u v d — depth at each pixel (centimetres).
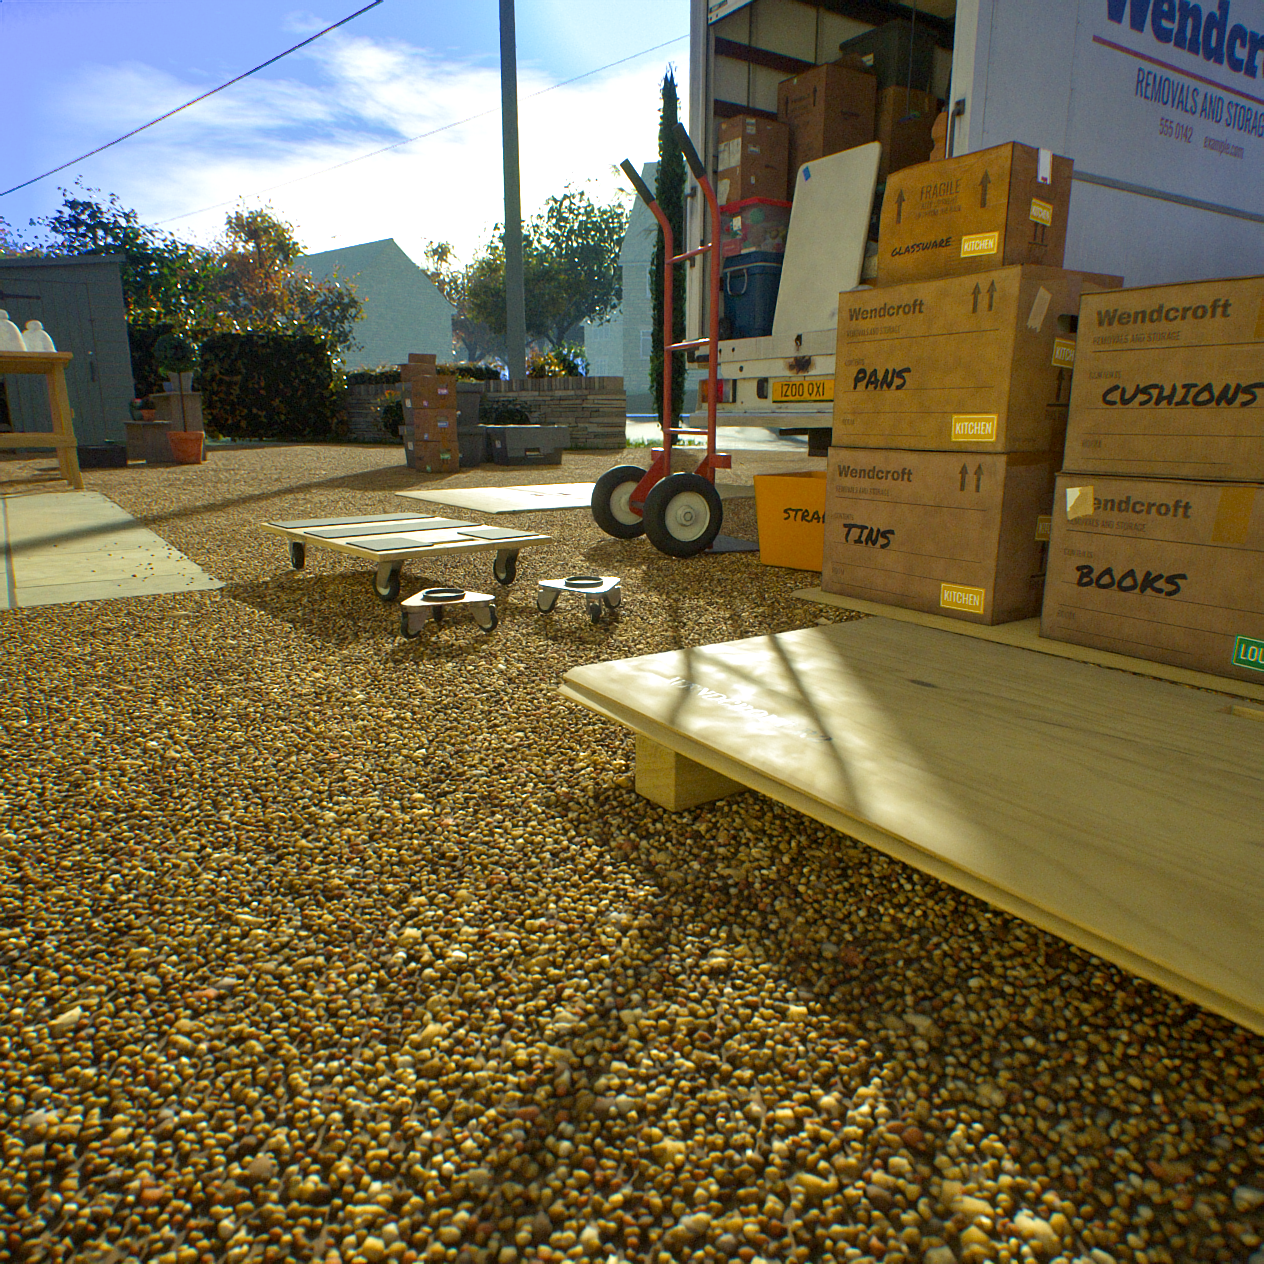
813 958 73.2
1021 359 169.4
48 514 401.6
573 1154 54.1
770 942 75.1
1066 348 174.8
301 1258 47.1
